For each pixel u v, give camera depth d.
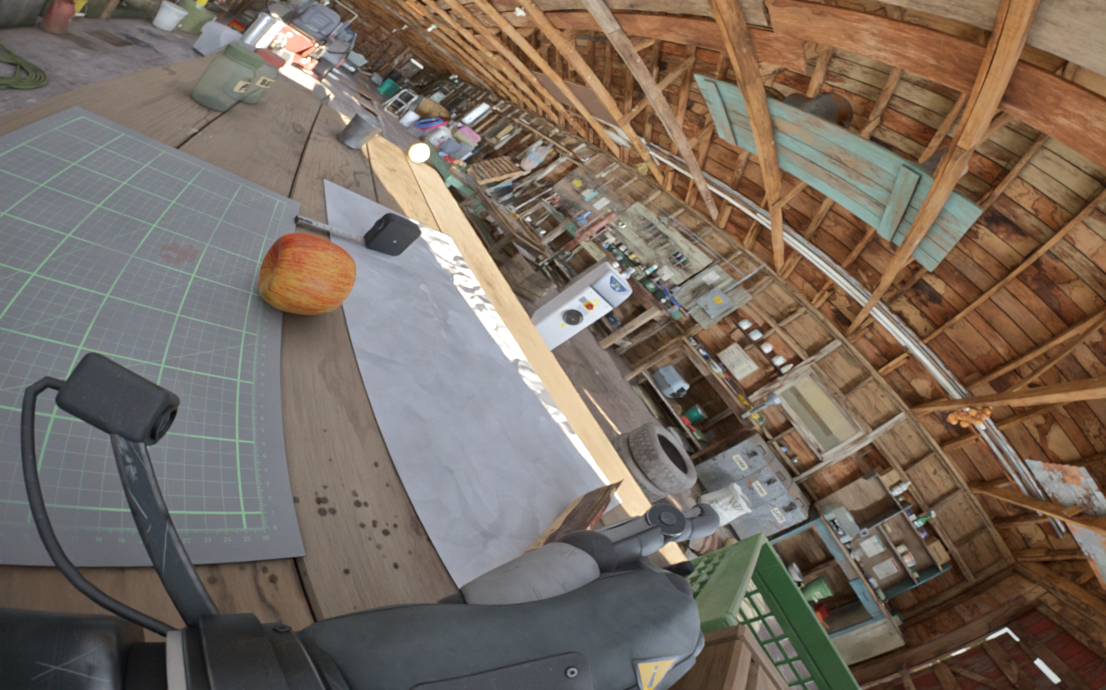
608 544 0.101
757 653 0.085
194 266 0.204
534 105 7.773
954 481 2.272
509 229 3.410
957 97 1.301
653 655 0.062
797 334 3.760
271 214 0.320
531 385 0.510
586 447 0.492
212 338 0.188
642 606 0.072
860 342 3.271
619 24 1.862
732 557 0.304
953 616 1.562
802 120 1.506
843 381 3.327
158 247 0.183
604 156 6.173
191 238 0.214
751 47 1.242
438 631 0.054
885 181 1.337
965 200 0.936
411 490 0.235
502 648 0.054
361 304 0.352
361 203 0.519
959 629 1.329
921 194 1.166
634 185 5.636
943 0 0.375
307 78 1.446
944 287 2.145
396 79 11.504
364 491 0.207
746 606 1.273
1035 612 0.931
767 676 0.075
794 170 2.046
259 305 0.240
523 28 3.296
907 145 1.884
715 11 1.062
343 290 0.256
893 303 2.716
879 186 1.408
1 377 0.065
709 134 3.820
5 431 0.058
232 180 0.296
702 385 4.222
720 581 0.240
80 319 0.113
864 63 1.744
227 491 0.136
